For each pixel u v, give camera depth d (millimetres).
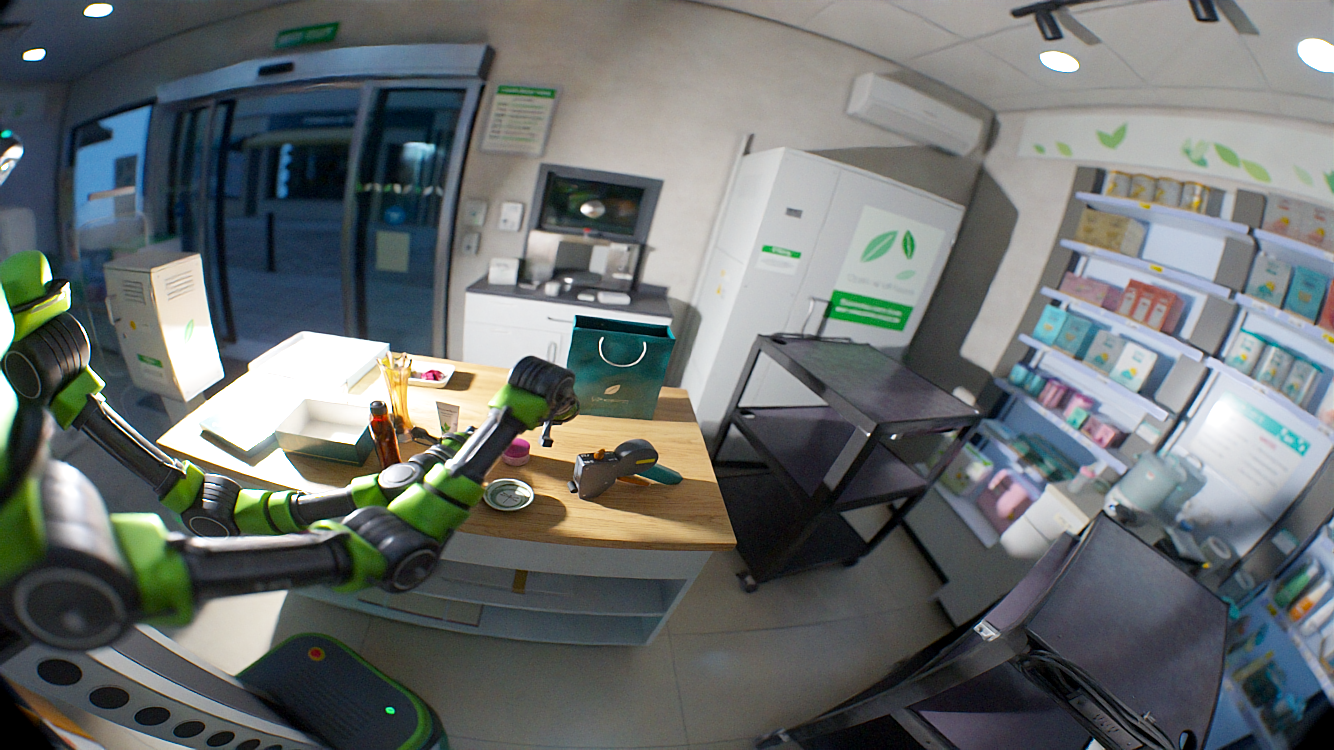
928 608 1406
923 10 1120
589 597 983
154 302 546
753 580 1407
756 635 1252
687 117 1932
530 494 762
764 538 1576
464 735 652
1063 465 1296
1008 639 399
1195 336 857
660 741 770
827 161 1521
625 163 2027
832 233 1677
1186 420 896
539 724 763
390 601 961
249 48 1203
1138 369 1037
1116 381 1128
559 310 1979
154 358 604
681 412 1233
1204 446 786
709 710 909
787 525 1673
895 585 1552
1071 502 982
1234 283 681
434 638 975
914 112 1806
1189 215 776
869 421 1038
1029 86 1419
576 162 1995
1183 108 748
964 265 2343
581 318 1091
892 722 729
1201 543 648
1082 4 578
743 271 1732
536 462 886
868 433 1035
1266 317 553
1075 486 1084
